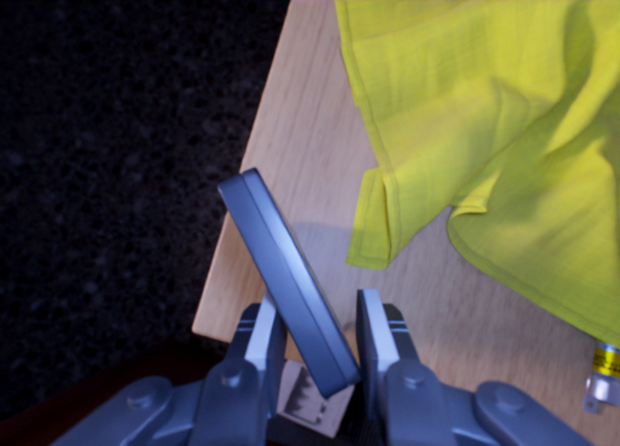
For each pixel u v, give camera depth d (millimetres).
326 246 218
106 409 66
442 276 216
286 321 95
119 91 1014
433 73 214
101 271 964
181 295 957
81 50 1025
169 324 949
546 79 201
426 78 215
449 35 204
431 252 218
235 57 1023
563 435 61
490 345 212
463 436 66
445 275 216
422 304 215
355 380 94
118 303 955
